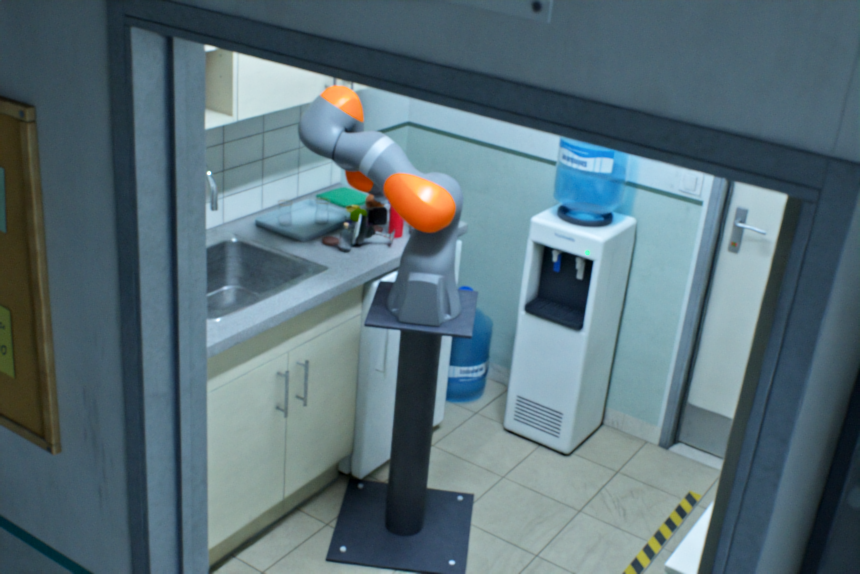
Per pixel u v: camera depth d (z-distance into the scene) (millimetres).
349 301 3503
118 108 1411
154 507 1680
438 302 3200
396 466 3526
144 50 1380
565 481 4041
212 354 2927
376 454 3897
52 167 1542
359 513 3724
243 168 3725
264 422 3305
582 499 3944
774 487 1041
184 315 1585
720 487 1227
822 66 899
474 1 1061
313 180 4087
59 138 1512
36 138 1534
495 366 4682
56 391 1715
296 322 3286
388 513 3627
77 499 1788
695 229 3949
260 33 1231
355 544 3566
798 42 904
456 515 3763
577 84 1032
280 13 1213
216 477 3182
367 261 3536
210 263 3552
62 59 1454
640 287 4154
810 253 948
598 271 3844
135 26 1345
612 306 4080
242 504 3340
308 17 1192
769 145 939
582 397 4108
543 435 4211
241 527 3375
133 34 1357
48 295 1640
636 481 4084
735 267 3991
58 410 1735
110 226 1509
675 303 4090
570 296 4065
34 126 1524
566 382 4069
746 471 1053
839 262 937
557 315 4000
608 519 3844
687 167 988
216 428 3109
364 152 3147
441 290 3216
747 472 1053
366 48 1153
